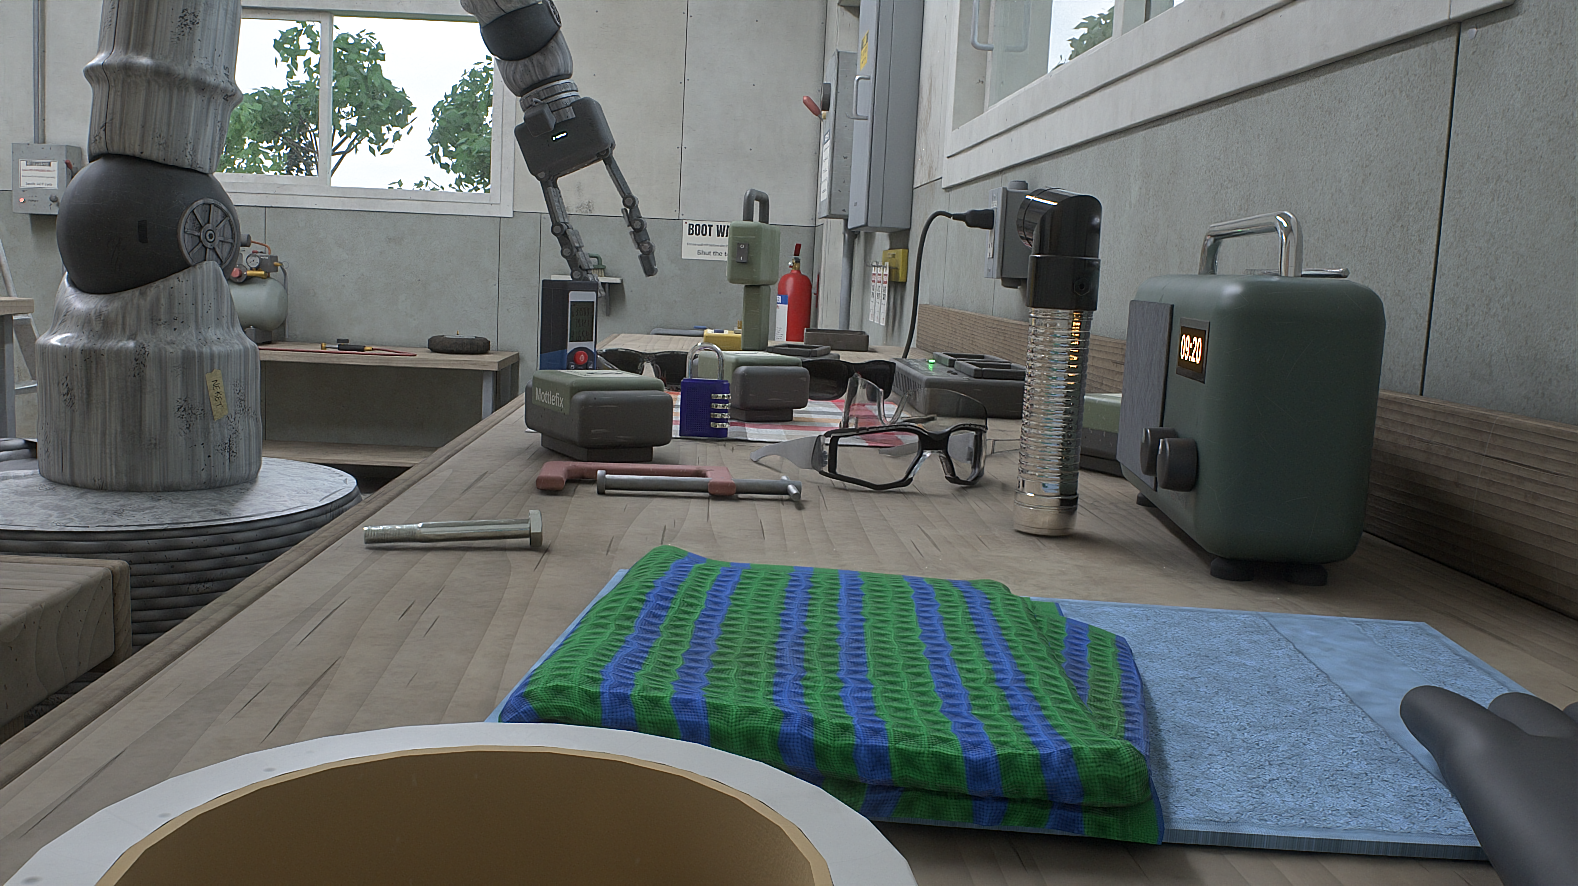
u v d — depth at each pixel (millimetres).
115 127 894
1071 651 455
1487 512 669
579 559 625
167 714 389
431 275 5678
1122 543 730
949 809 331
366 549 621
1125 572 656
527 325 5731
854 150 3164
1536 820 277
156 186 892
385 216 5630
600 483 796
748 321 1878
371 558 604
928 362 1578
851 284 3763
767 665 394
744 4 5579
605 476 801
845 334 2370
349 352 5165
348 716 398
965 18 2339
